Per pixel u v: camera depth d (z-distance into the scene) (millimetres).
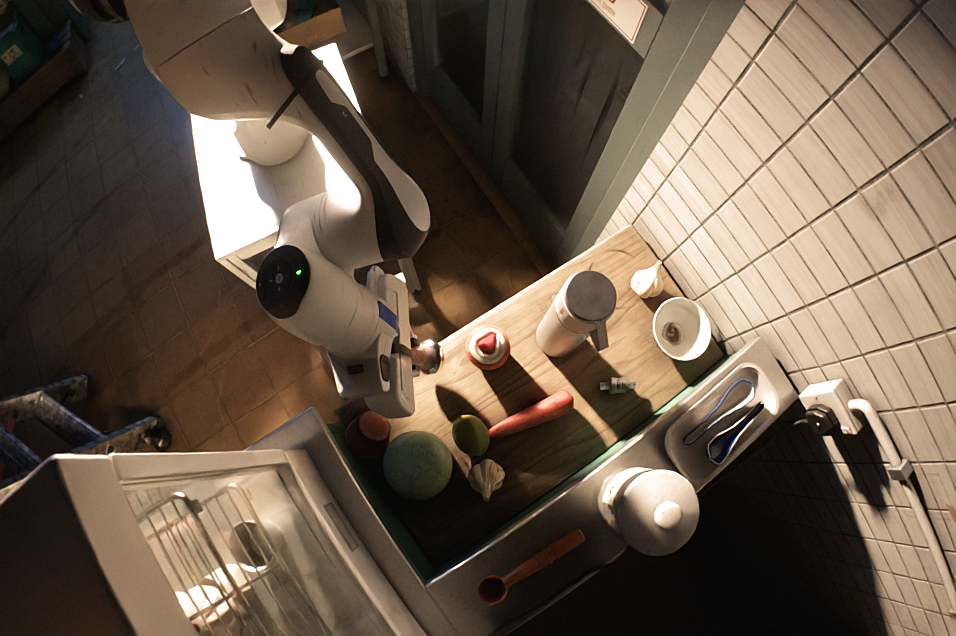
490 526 759
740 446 682
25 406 1015
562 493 656
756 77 499
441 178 1720
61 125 1611
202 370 1450
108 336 1426
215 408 1426
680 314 870
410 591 595
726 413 687
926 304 439
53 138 1590
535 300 865
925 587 608
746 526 1232
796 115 480
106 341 1421
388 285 638
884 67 348
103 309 1447
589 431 817
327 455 629
